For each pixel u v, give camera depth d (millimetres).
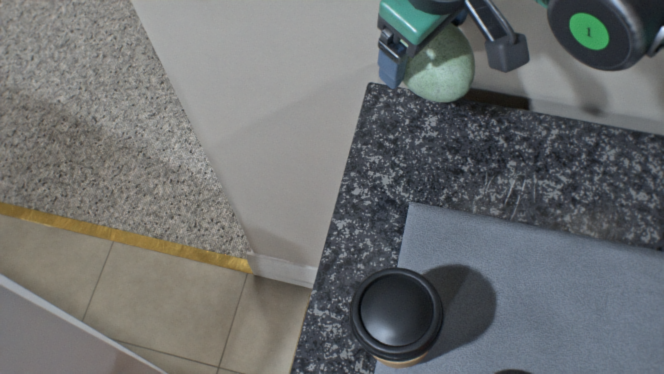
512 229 591
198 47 736
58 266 1591
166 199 1640
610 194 600
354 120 795
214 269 1560
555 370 542
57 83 1798
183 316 1521
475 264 581
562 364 543
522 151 623
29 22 1887
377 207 612
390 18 443
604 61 326
